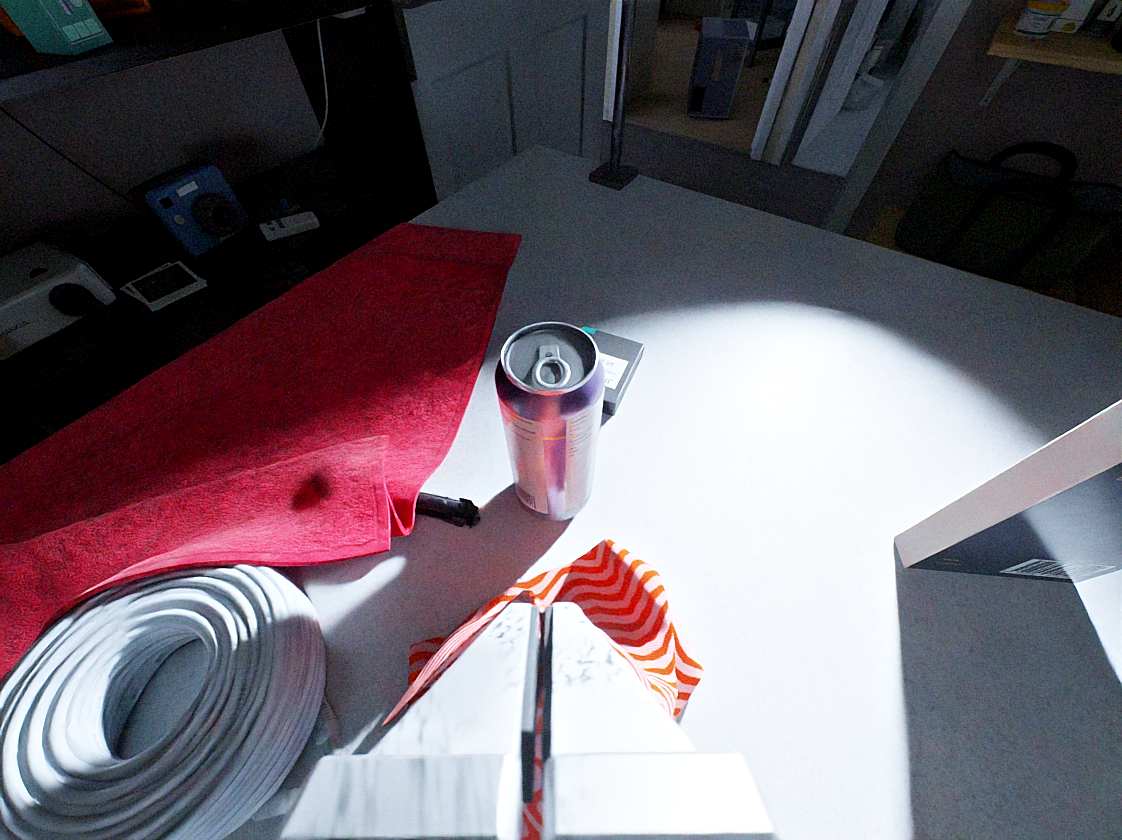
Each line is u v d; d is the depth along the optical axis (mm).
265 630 264
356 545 315
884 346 487
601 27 1437
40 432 866
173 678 297
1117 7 864
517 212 649
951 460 400
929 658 306
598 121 1670
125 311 708
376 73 861
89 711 250
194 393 438
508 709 70
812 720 284
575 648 85
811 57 2218
